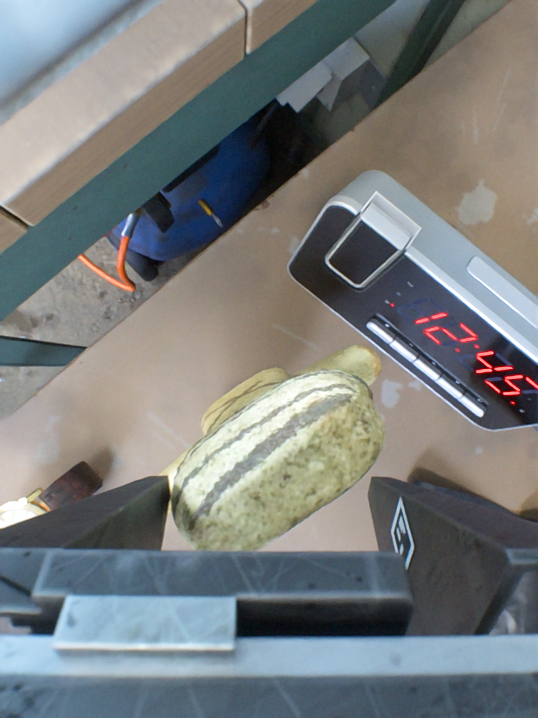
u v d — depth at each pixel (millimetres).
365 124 351
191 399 338
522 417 301
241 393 266
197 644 62
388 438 345
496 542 83
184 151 312
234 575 69
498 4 433
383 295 290
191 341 339
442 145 354
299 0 240
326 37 319
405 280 266
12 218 223
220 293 341
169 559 71
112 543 104
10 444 330
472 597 90
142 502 132
